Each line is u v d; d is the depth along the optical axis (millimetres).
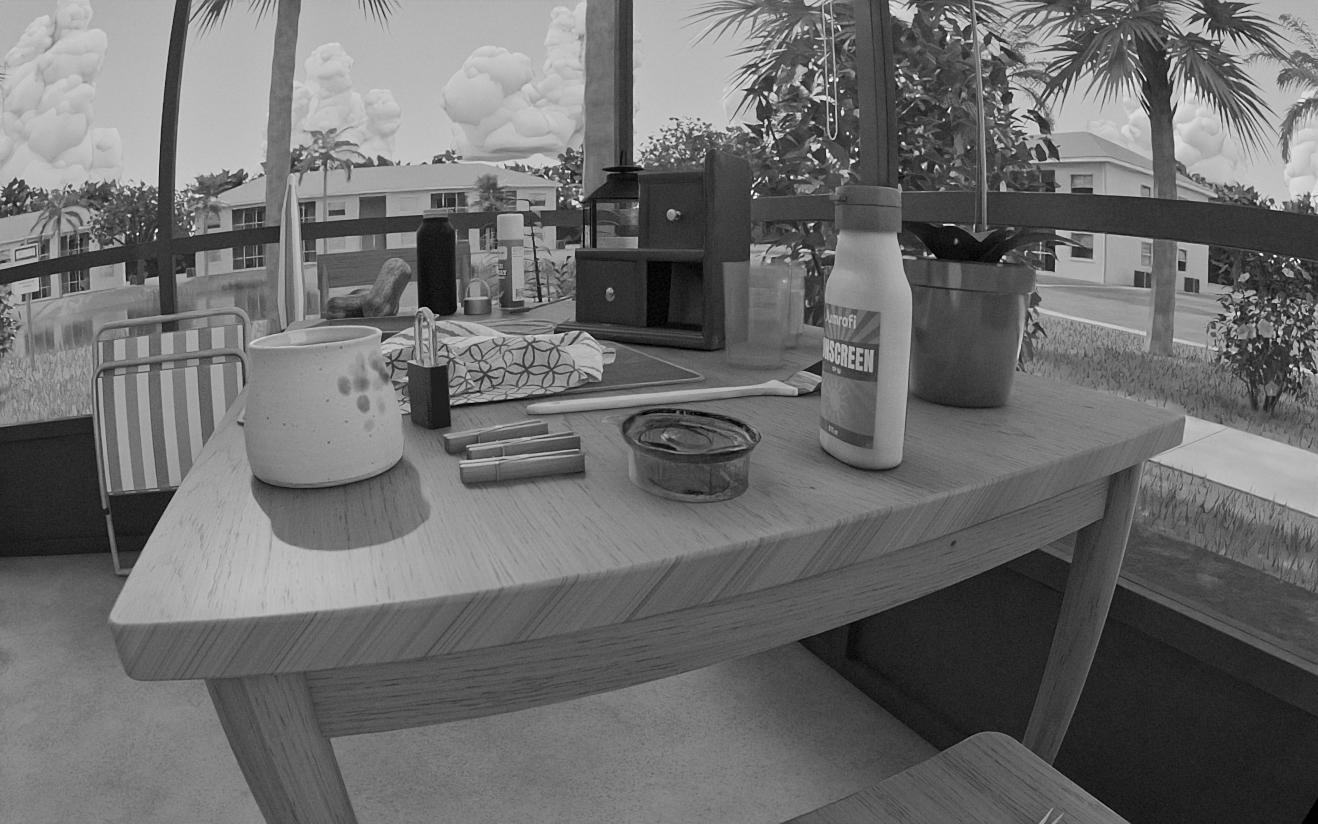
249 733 261
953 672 1093
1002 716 978
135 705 1060
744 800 1018
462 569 287
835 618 414
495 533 325
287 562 281
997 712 989
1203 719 615
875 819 438
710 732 1207
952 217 1008
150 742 965
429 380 494
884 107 1132
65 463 1632
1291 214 483
